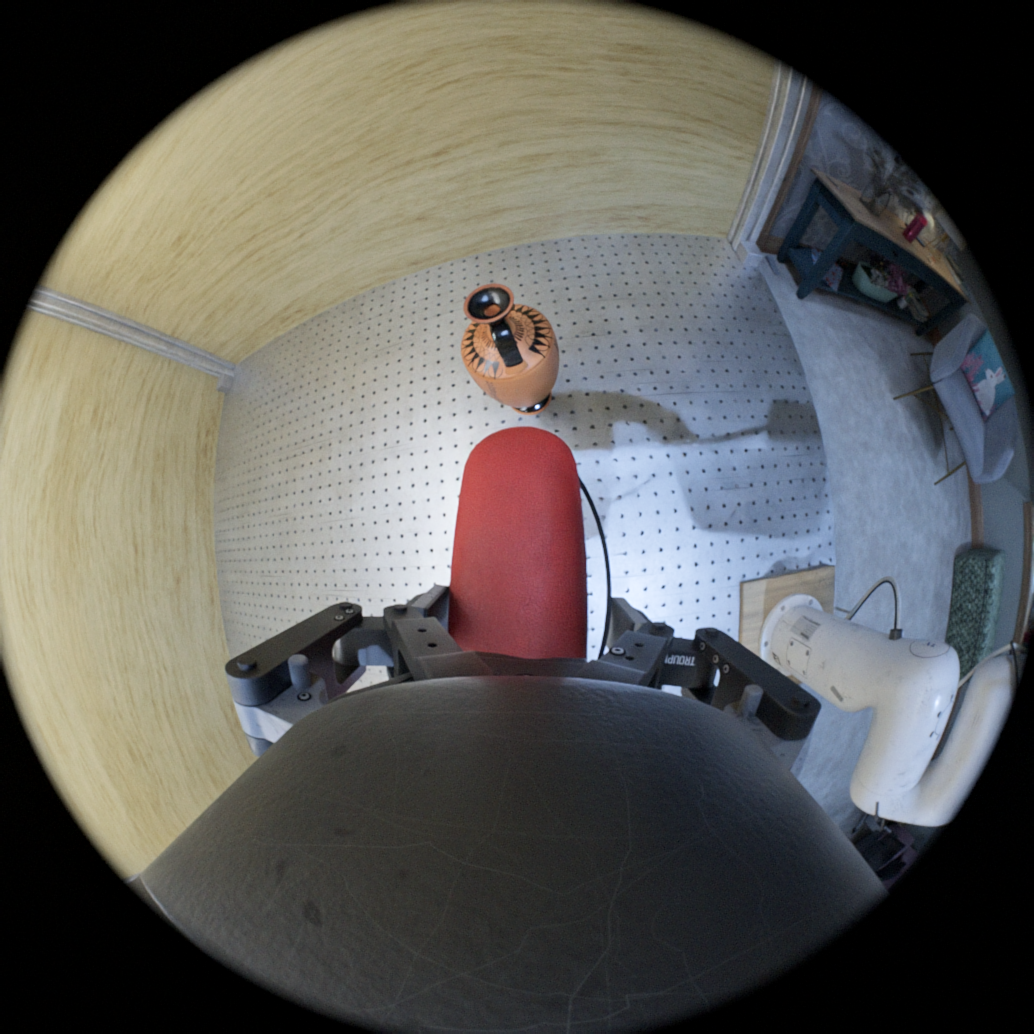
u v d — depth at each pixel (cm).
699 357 41.2
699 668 9.2
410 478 49.9
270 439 58.1
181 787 30.1
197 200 14.9
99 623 25.6
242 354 61.3
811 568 36.4
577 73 11.5
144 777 21.3
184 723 40.3
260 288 42.6
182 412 51.4
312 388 55.8
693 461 41.3
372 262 46.7
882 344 83.4
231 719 54.8
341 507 52.7
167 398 46.1
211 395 60.1
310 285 47.6
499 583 13.1
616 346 43.9
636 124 19.3
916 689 8.7
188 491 55.0
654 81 10.2
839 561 94.2
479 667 6.0
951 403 42.3
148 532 42.7
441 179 30.9
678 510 41.6
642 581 42.3
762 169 18.4
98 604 26.3
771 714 5.1
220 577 61.6
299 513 55.0
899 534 83.8
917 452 79.1
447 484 48.5
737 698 6.6
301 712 5.4
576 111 18.6
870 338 86.0
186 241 21.1
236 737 54.0
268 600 56.7
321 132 15.6
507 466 15.1
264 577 57.1
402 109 16.1
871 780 9.3
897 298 63.7
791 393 37.6
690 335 41.5
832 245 55.5
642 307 43.1
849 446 93.5
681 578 41.2
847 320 90.0
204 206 17.0
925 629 72.3
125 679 28.5
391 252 45.3
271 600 56.5
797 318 98.7
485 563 13.5
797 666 28.0
